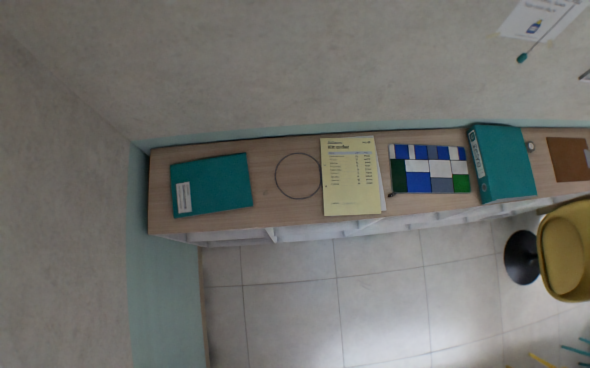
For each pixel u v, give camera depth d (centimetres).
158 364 109.1
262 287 192.9
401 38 67.8
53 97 64.2
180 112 94.2
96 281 78.7
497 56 73.5
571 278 146.7
